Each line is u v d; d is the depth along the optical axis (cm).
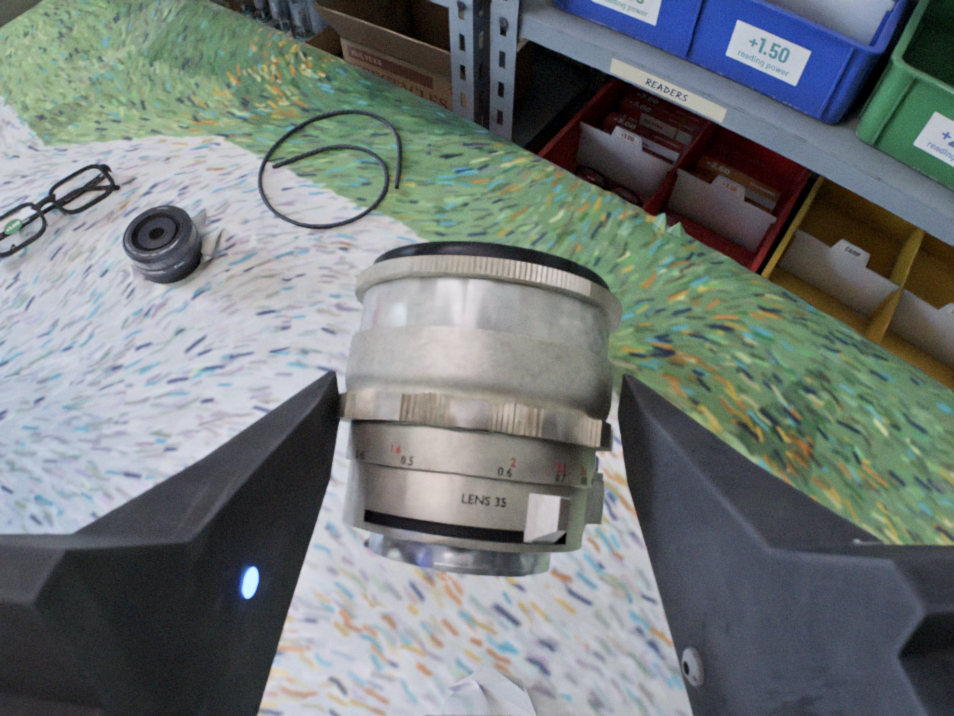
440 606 39.1
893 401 44.6
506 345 10.8
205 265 52.3
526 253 11.3
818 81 61.7
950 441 43.0
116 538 7.0
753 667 7.5
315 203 55.6
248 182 57.0
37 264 52.9
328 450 11.9
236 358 47.9
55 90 65.5
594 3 71.4
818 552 6.4
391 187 56.3
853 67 58.1
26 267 52.7
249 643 9.0
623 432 12.3
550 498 10.7
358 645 37.9
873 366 46.0
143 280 51.5
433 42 129.0
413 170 57.0
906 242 102.3
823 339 47.3
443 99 109.6
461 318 11.0
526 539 10.7
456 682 36.5
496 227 53.7
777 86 65.1
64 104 64.1
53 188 55.0
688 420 10.4
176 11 70.6
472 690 36.0
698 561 9.0
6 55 69.7
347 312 49.8
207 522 7.7
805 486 42.4
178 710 7.1
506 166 56.4
